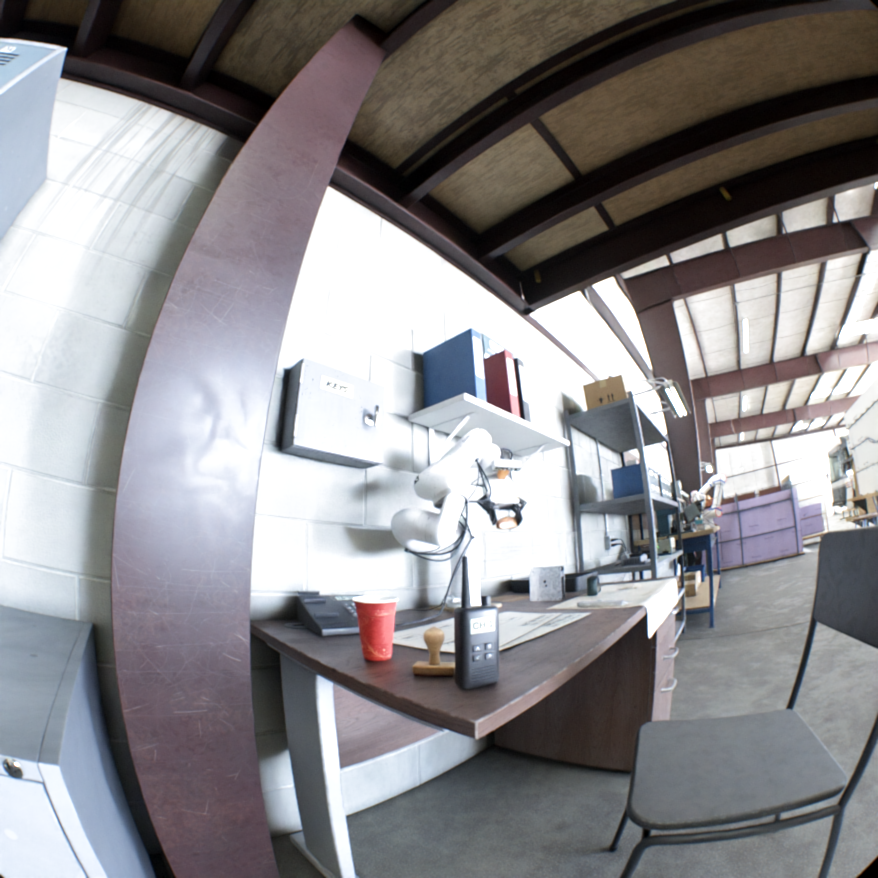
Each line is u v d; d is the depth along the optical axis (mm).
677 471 6163
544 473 2063
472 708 346
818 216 3874
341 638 707
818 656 1002
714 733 428
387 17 811
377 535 1160
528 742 1122
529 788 873
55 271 561
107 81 572
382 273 1483
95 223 647
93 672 416
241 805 327
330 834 463
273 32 793
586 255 2124
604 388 2342
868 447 2046
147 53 662
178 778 283
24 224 467
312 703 588
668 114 1098
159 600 357
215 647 395
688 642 2143
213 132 969
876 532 274
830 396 11455
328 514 1054
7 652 210
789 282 6112
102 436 640
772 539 4713
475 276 2053
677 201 1606
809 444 16985
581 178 1586
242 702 397
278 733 727
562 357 2752
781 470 18420
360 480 1168
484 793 876
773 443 19225
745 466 20633
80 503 568
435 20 833
